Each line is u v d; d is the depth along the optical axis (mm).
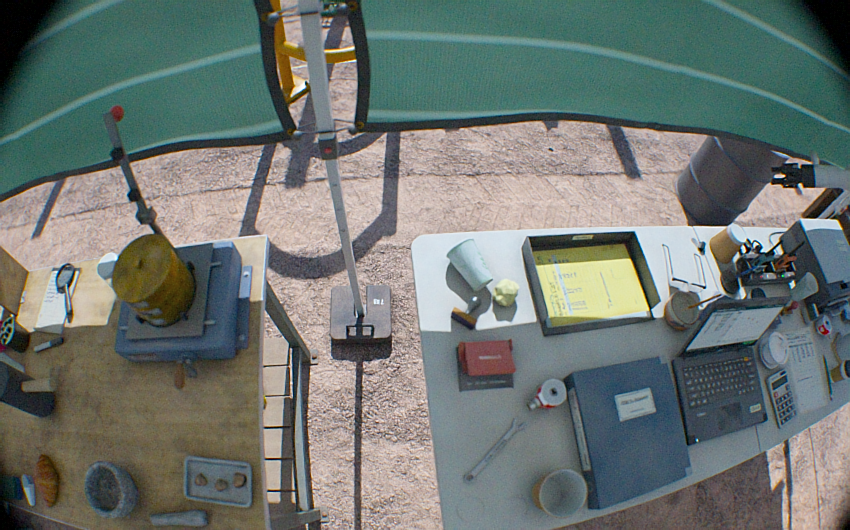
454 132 2314
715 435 879
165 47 556
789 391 939
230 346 836
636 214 2148
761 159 1587
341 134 2264
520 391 940
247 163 2145
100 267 826
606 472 804
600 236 1097
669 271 1112
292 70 2549
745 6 523
